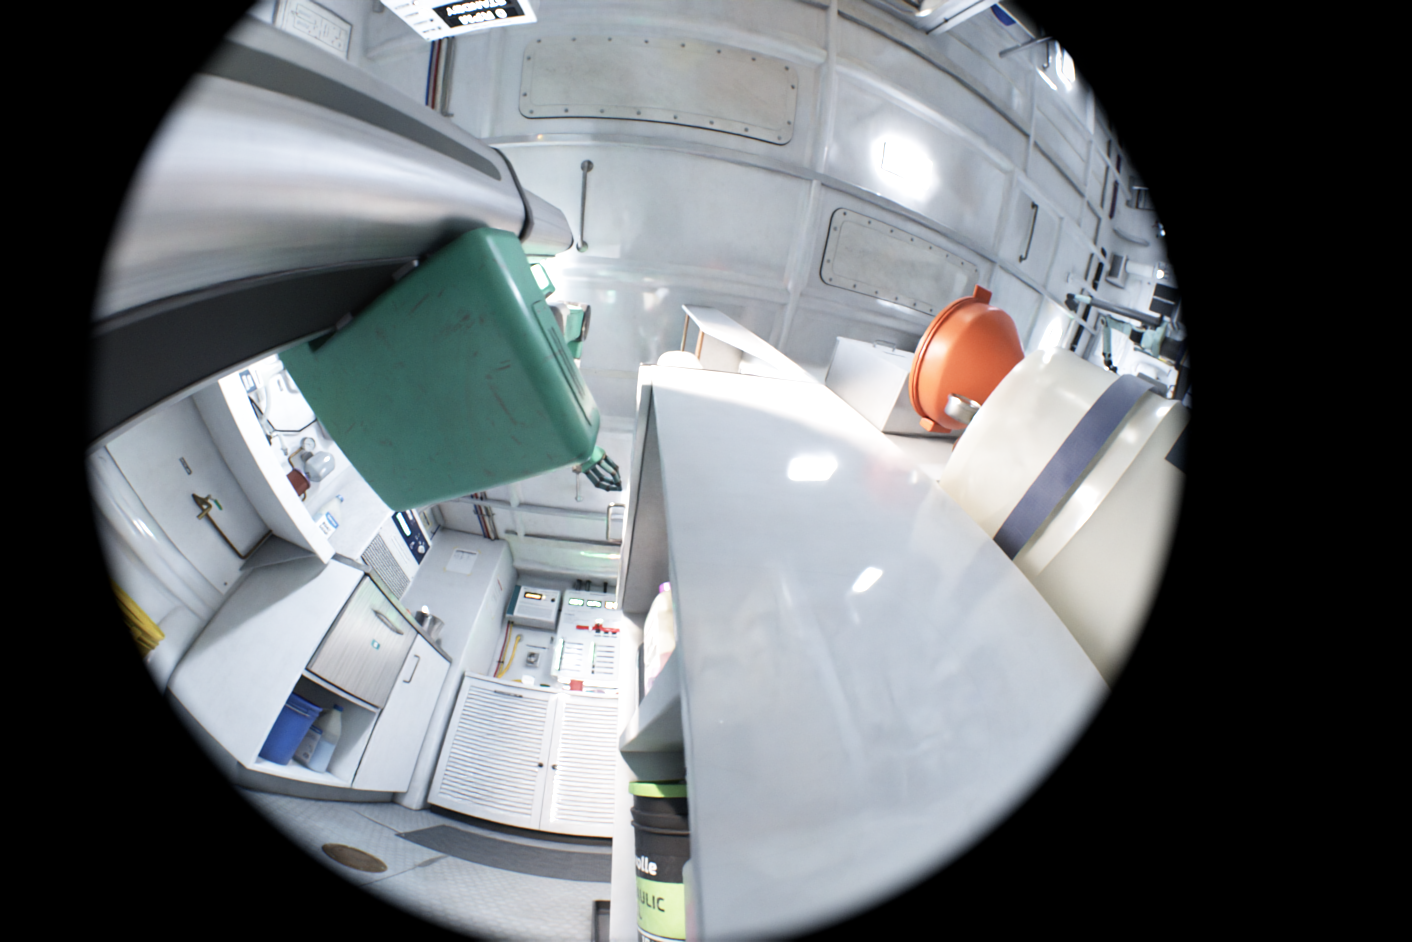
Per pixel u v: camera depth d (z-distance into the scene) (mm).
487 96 928
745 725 100
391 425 229
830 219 1203
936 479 631
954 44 591
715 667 127
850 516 231
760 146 1071
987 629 116
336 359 198
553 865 444
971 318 335
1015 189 894
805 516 231
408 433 232
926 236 1177
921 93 803
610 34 833
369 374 205
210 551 491
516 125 1036
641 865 189
